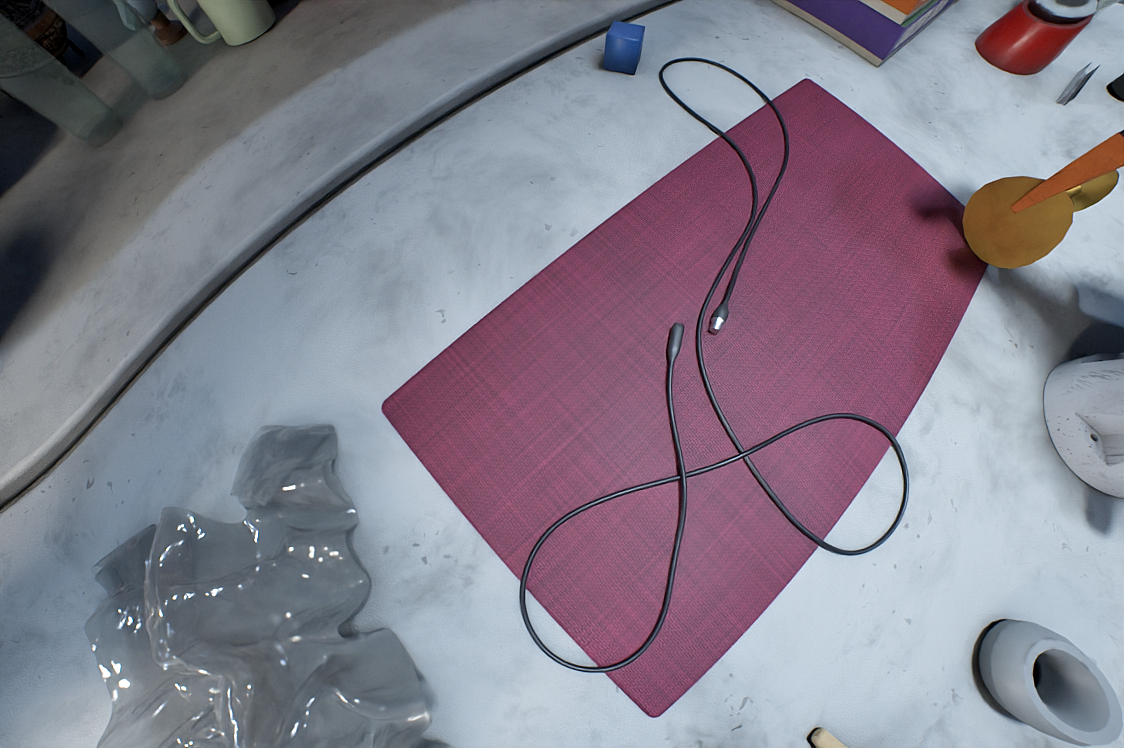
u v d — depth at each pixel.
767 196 0.326
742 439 0.270
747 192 0.327
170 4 0.363
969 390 0.276
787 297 0.299
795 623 0.236
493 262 0.313
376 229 0.326
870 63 0.394
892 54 0.398
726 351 0.288
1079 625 0.221
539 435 0.274
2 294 0.330
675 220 0.319
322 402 0.285
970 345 0.287
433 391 0.284
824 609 0.238
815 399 0.276
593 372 0.285
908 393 0.275
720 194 0.327
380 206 0.332
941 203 0.328
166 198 0.354
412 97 0.372
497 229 0.322
